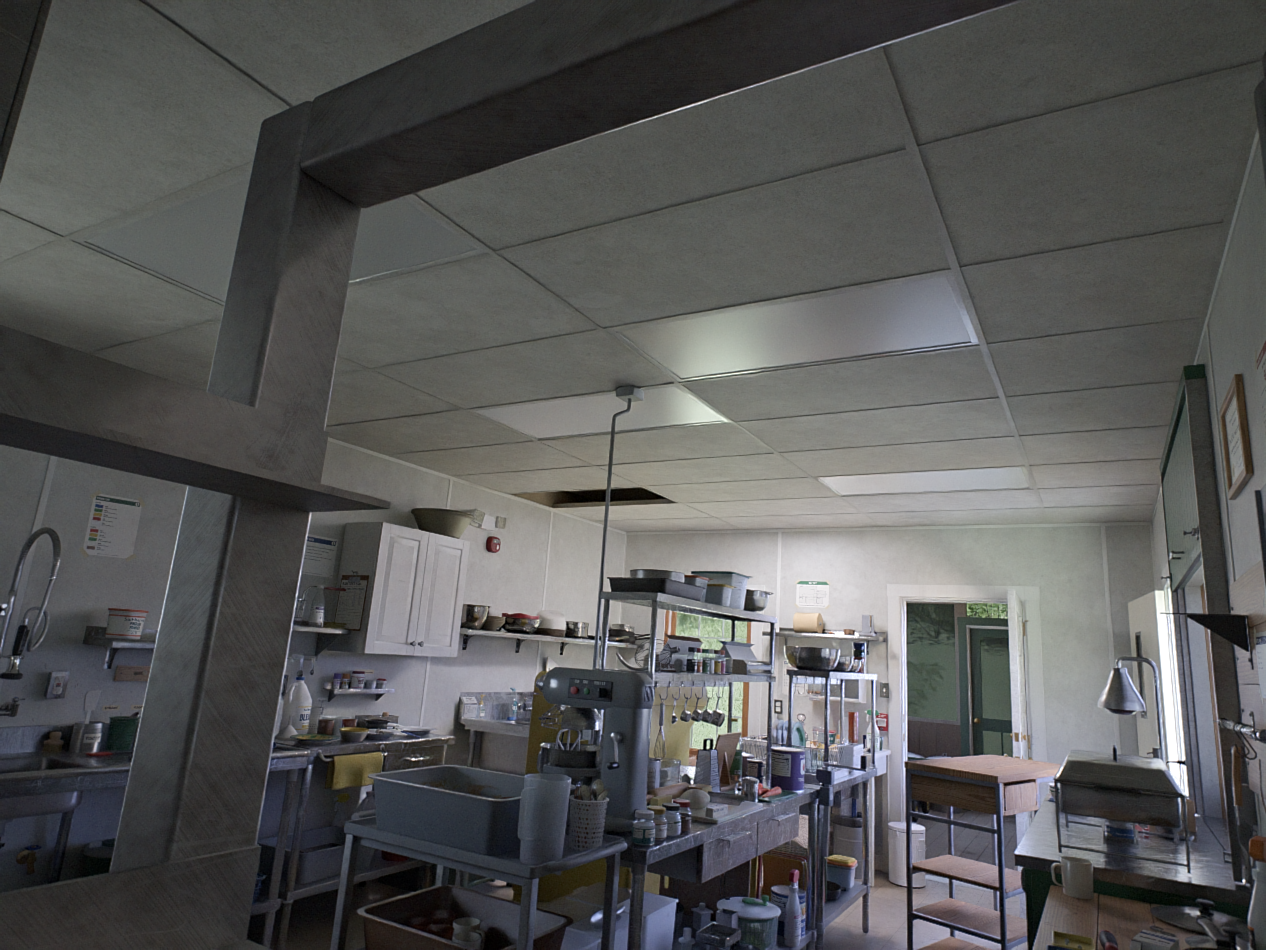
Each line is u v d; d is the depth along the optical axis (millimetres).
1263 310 1706
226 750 202
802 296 2520
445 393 3767
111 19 1557
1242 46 1437
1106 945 1768
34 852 3281
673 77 183
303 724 4263
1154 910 2111
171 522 3912
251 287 227
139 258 2587
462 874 2690
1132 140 1704
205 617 202
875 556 6444
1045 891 2399
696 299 2600
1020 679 5419
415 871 4654
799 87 1614
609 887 2288
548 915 2352
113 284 2792
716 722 4040
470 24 1508
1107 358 2846
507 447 4715
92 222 2364
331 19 1519
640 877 2376
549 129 205
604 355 3146
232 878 200
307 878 3853
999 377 3095
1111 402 3285
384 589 4650
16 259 2638
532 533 6408
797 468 4730
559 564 6704
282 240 226
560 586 6699
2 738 3223
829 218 2078
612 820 2532
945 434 3876
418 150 217
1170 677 4507
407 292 2695
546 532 6572
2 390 163
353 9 1491
